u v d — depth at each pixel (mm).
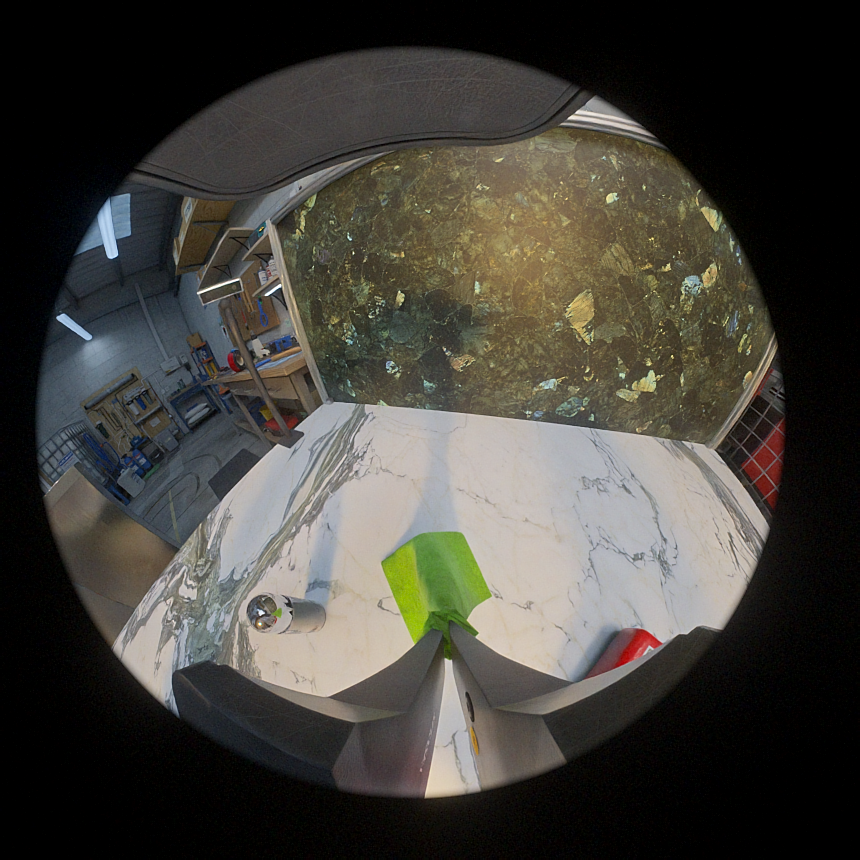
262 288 874
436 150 121
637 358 194
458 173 142
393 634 125
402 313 336
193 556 170
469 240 214
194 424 2698
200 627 84
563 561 150
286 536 227
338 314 382
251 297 1160
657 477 173
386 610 147
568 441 302
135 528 248
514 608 127
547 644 85
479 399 394
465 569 166
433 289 288
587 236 134
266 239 661
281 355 742
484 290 259
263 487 312
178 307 1855
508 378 339
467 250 226
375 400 511
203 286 1096
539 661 74
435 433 387
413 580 166
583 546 154
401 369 420
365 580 177
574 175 81
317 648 107
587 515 183
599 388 264
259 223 714
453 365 369
